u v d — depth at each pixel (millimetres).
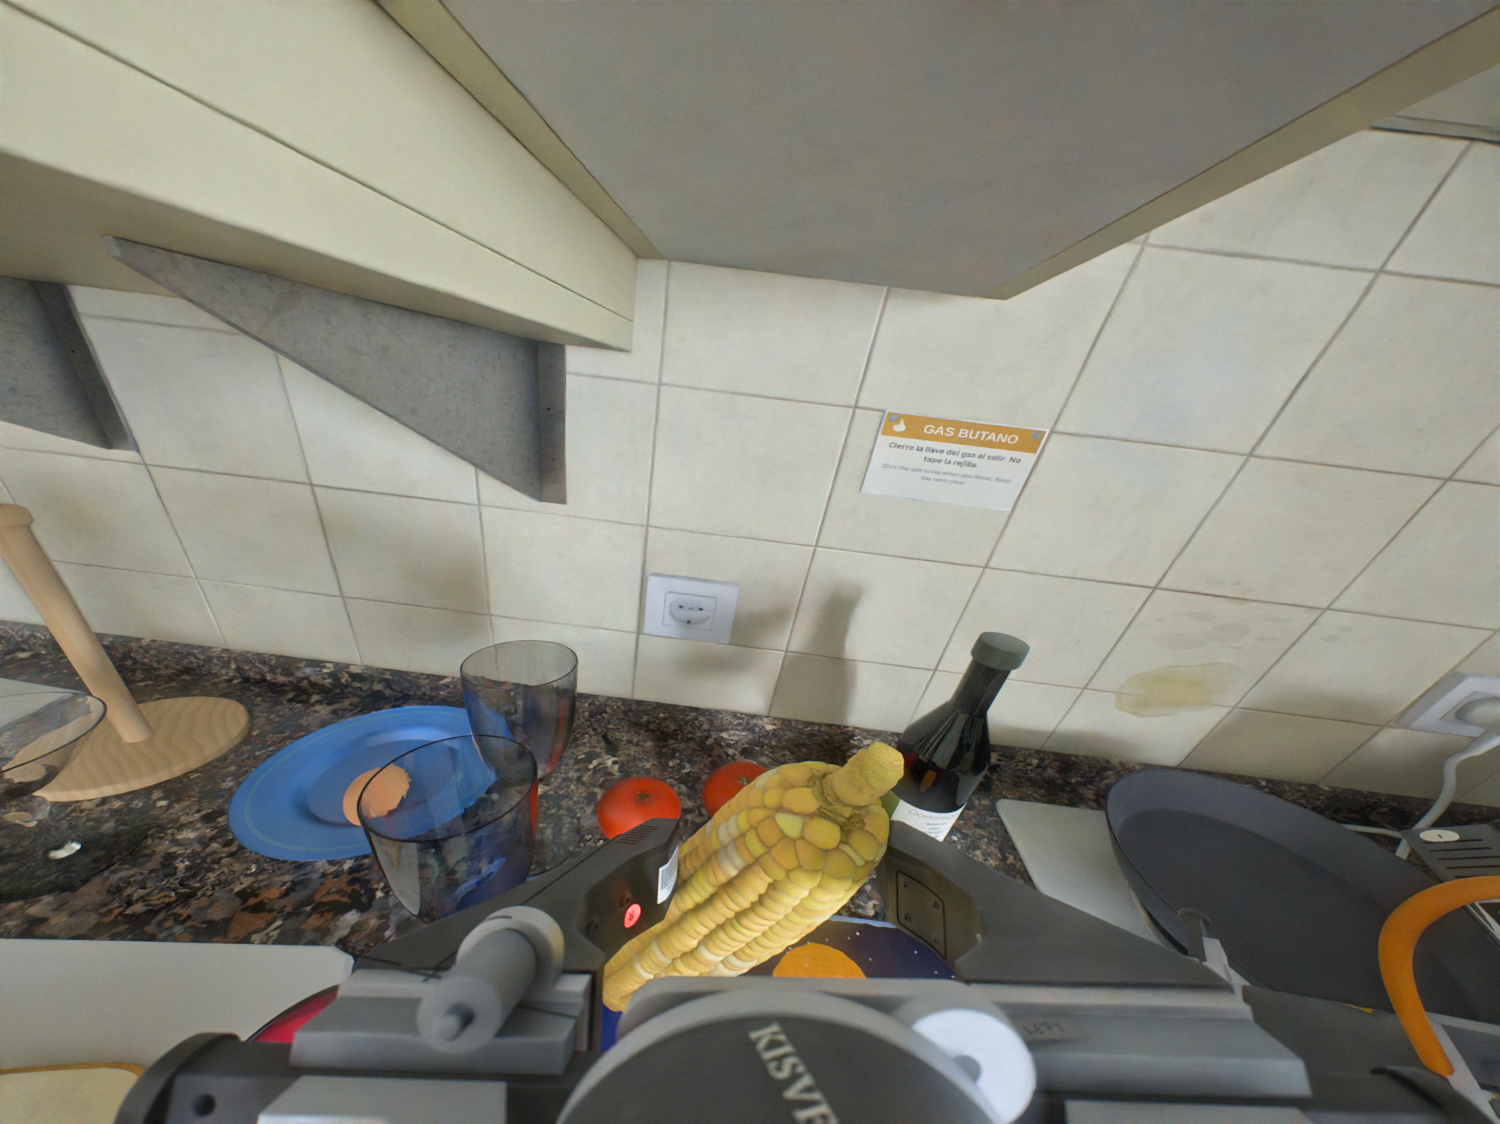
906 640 494
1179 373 360
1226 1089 68
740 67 134
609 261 300
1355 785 551
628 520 449
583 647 527
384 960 88
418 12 127
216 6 97
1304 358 350
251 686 551
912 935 129
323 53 117
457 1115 65
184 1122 71
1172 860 410
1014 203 194
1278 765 544
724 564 465
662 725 553
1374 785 549
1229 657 478
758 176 198
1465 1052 180
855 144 165
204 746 451
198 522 481
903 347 364
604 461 422
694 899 147
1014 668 342
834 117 151
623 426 406
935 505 422
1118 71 119
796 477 418
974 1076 61
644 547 462
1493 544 407
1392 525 405
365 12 125
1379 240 315
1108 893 418
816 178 193
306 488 454
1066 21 106
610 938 121
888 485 413
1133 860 406
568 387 394
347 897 350
